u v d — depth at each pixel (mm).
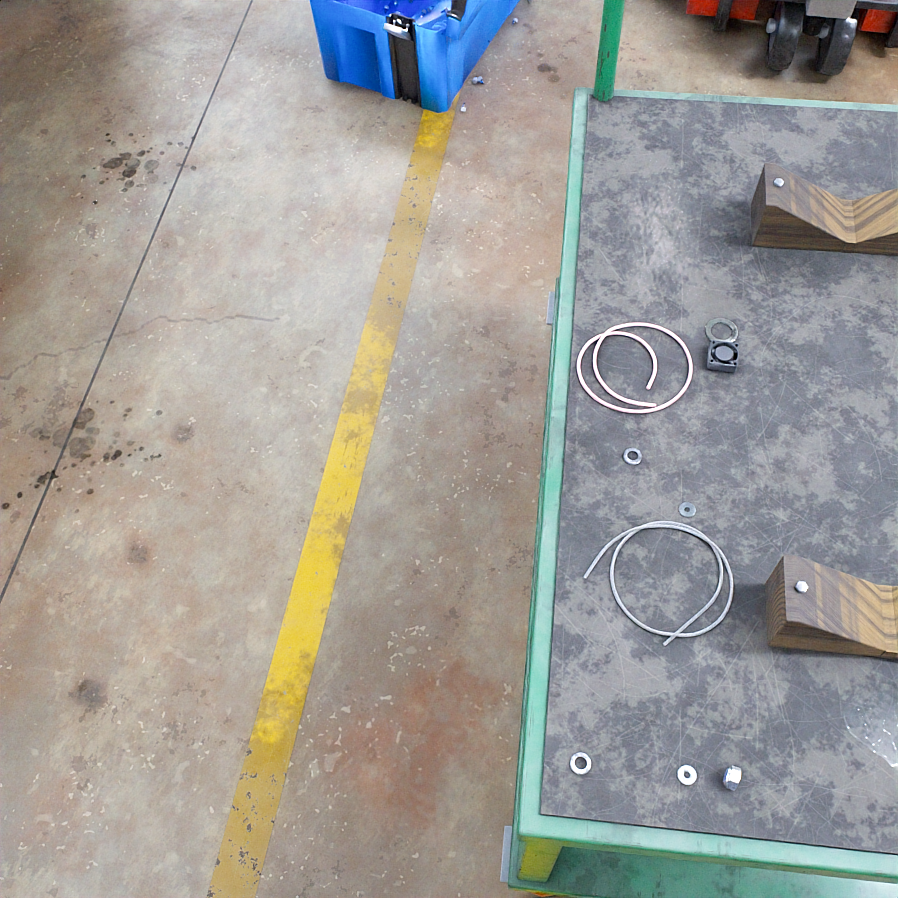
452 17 2048
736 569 1075
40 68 2401
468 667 1670
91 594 1751
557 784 974
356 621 1714
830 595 1001
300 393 1938
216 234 2137
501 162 2214
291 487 1841
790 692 1010
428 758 1601
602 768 980
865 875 936
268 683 1666
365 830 1551
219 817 1566
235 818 1564
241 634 1709
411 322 2012
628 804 963
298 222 2147
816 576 1003
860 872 934
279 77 2363
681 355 1209
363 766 1598
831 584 1008
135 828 1562
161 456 1880
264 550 1782
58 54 2423
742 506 1111
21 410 1938
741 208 1317
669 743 990
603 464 1141
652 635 1043
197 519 1815
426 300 2037
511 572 1749
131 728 1637
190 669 1682
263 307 2040
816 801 960
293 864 1531
